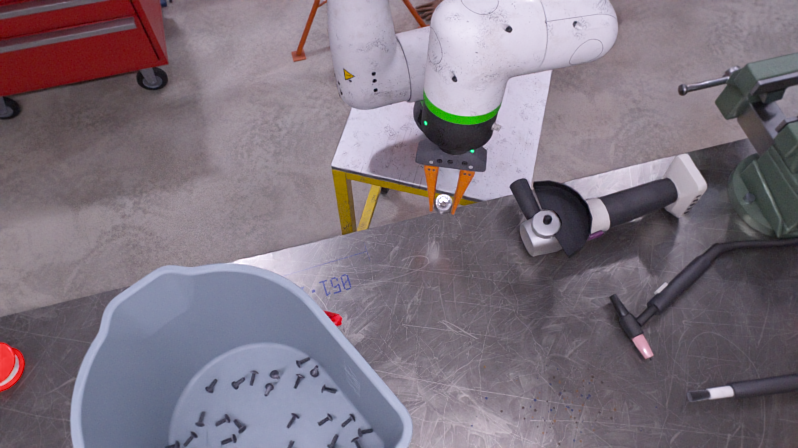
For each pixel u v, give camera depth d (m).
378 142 1.362
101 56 2.057
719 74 2.402
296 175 2.170
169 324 0.807
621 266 1.044
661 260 1.050
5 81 2.041
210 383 0.942
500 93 0.758
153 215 2.091
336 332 0.715
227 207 2.108
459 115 0.762
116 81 2.352
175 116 2.280
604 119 2.297
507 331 0.989
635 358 0.972
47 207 2.100
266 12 2.524
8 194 2.121
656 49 2.457
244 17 2.510
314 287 1.020
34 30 1.902
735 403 0.942
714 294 1.023
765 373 0.963
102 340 0.708
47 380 0.946
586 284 1.028
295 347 0.961
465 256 1.049
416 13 2.414
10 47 1.897
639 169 1.133
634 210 1.011
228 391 0.937
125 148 2.213
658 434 0.920
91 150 2.208
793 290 1.027
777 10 2.562
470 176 0.905
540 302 1.013
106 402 0.731
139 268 2.002
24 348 0.968
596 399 0.942
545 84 1.442
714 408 0.938
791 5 2.576
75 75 2.097
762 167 1.053
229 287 0.790
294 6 2.541
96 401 0.709
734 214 1.092
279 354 0.964
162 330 0.805
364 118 1.391
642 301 1.015
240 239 2.054
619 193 1.022
